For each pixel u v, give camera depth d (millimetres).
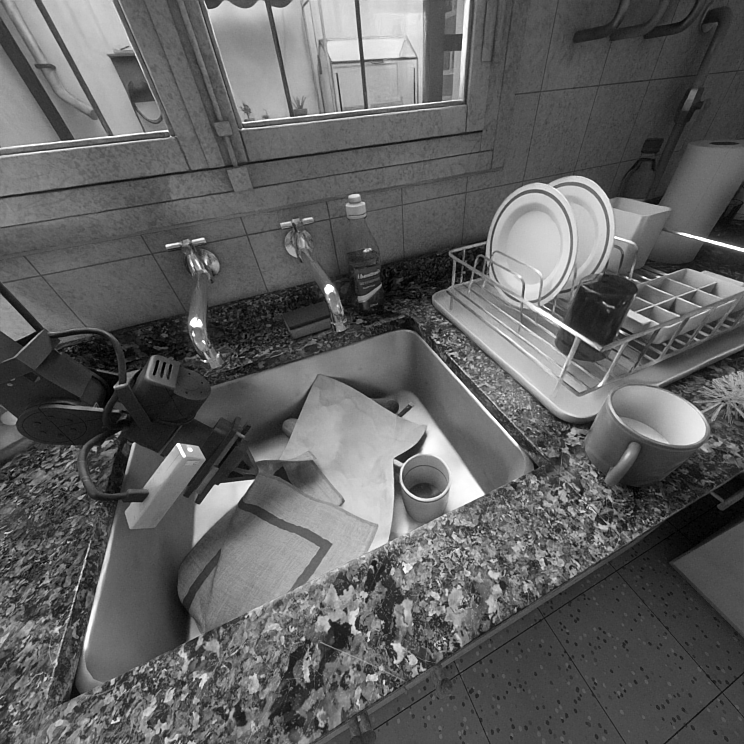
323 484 539
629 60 622
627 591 968
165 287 537
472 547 303
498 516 323
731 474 339
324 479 544
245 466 447
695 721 767
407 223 642
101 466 403
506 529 313
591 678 834
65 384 327
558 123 642
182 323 566
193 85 395
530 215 491
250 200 502
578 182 464
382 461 561
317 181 523
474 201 673
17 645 270
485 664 868
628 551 1048
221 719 229
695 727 760
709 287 516
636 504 322
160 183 447
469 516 325
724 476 338
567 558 290
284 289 616
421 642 253
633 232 559
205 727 227
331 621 267
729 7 606
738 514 1110
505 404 434
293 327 570
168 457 321
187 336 583
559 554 293
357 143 507
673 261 706
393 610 270
